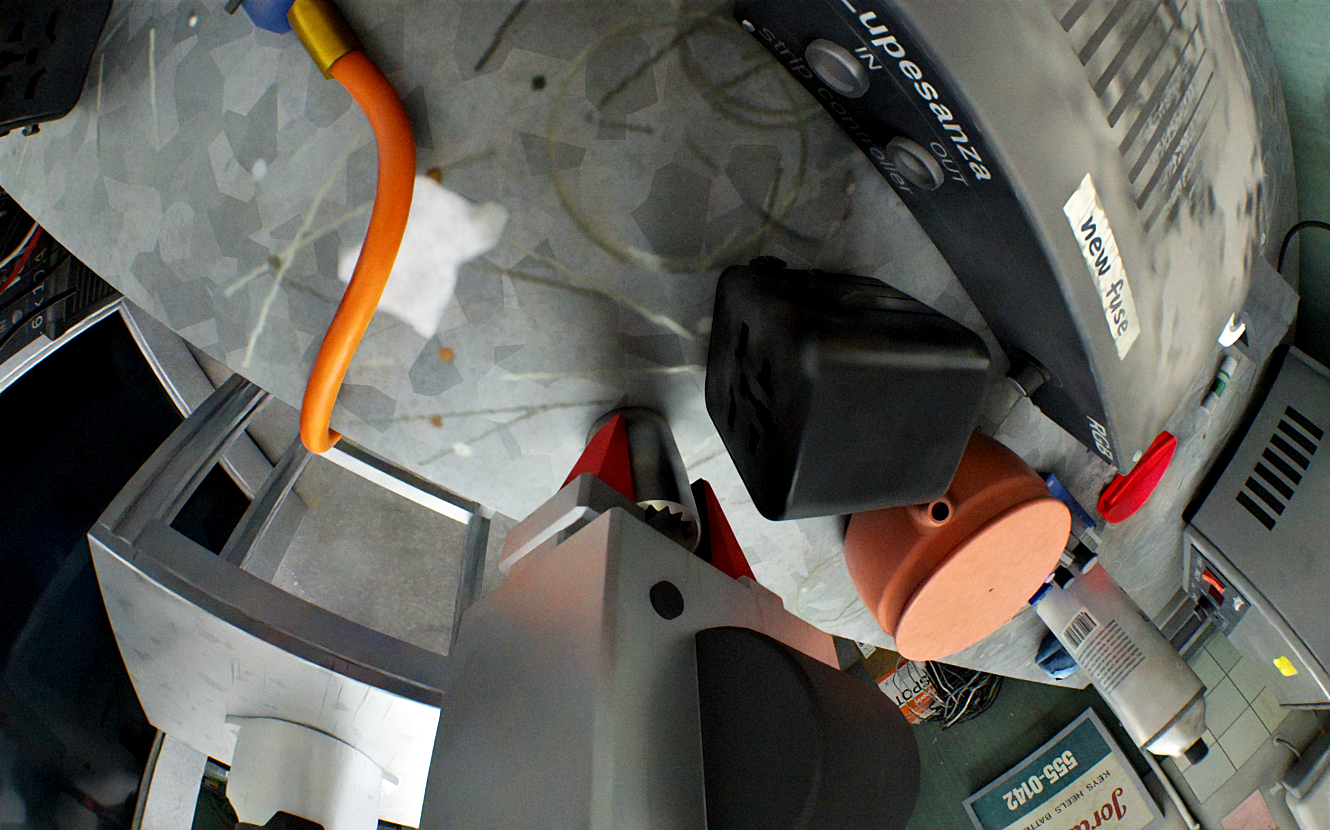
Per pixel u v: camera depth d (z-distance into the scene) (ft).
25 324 0.676
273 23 0.234
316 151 0.342
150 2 0.181
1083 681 1.942
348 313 0.362
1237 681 2.267
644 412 0.531
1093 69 0.232
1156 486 1.001
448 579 4.144
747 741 0.182
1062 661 1.152
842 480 0.357
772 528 0.675
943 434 0.359
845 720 0.180
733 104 0.409
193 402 2.523
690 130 0.414
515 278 0.448
